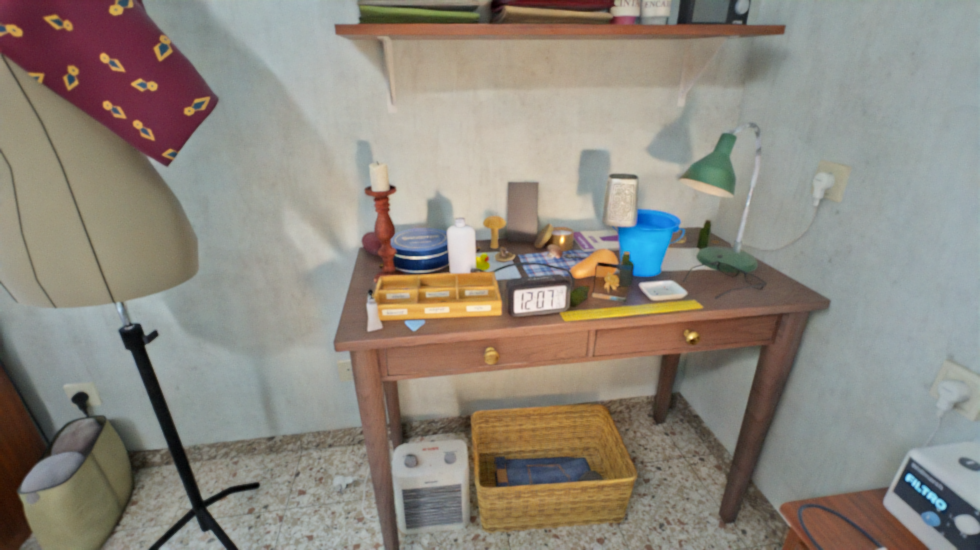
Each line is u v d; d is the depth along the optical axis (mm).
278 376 1510
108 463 1357
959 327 838
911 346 923
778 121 1221
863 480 1048
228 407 1531
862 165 999
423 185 1321
